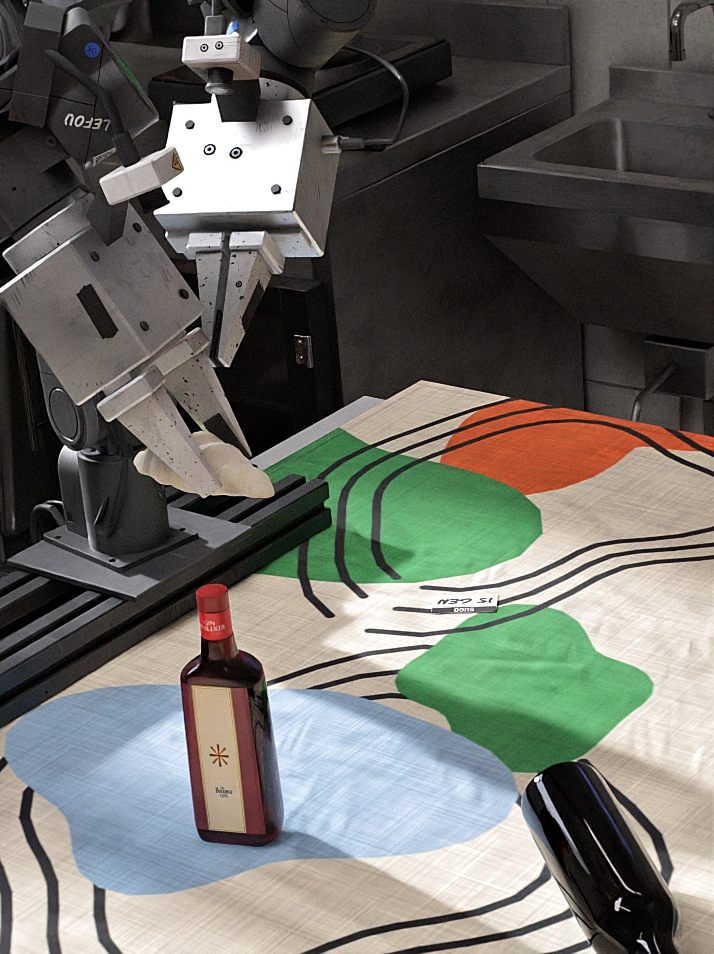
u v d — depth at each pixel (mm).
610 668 1692
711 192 2923
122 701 1706
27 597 1792
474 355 3331
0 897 1482
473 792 1551
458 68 3431
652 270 3051
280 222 1403
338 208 3007
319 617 1804
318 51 1419
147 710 1691
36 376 3362
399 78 1466
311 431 2161
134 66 3603
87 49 1293
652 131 3245
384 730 1636
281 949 1405
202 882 1479
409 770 1584
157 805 1569
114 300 1296
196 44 1387
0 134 1306
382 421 2161
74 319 1303
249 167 1410
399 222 3123
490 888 1446
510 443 2089
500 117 3278
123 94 1299
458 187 3223
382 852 1493
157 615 1799
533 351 3460
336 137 1428
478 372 3348
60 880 1495
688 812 1507
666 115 3261
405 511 1973
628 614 1767
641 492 1969
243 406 3739
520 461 2050
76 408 1756
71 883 1490
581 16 3383
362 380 3118
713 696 1642
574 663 1703
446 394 2210
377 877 1468
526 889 1442
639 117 3264
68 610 1759
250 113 1421
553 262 3154
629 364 3558
